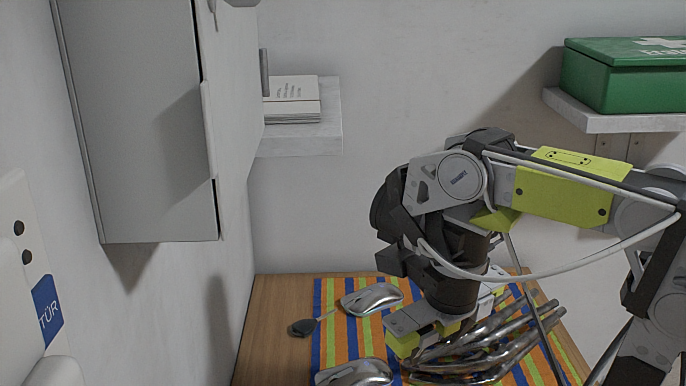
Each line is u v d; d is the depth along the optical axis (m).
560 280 1.156
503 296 0.948
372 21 0.949
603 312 1.189
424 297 0.613
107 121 0.359
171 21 0.337
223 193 0.390
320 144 0.674
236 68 0.456
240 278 0.959
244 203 1.021
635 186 0.450
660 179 0.463
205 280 0.705
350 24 0.950
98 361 0.386
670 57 0.790
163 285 0.535
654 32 0.967
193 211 0.385
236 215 0.936
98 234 0.390
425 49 0.969
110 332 0.408
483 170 0.490
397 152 1.040
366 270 1.136
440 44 0.967
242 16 0.494
